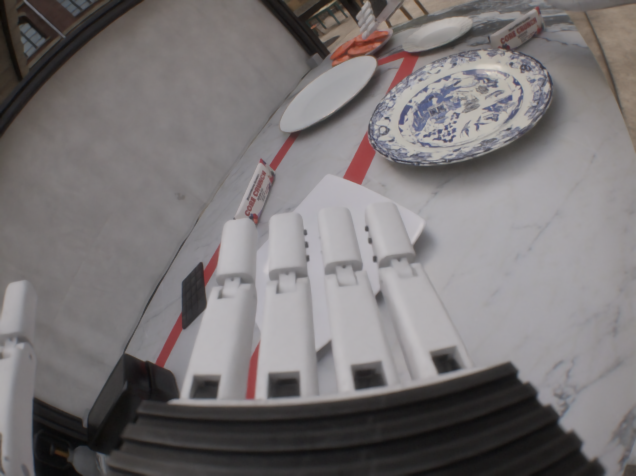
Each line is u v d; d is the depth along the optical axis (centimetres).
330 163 45.2
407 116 38.3
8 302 6.8
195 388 6.7
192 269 56.2
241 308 8.9
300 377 6.6
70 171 49.2
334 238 10.9
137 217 61.3
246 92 78.5
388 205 11.8
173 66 62.5
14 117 36.2
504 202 22.7
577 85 21.7
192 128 67.5
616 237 13.9
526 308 17.0
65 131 46.6
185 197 69.6
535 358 14.8
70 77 44.9
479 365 17.2
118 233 58.0
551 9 30.8
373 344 7.2
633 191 13.7
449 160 26.1
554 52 26.3
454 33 45.3
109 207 56.3
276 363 7.0
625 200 14.1
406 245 10.4
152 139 61.6
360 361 6.8
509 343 16.6
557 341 14.3
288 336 7.8
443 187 28.3
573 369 12.5
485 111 29.2
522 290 17.9
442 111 34.3
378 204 11.9
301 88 83.2
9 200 39.5
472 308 20.0
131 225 60.1
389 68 53.6
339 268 10.3
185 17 61.6
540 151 22.2
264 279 36.9
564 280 15.9
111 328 57.2
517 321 17.0
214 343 7.7
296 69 90.1
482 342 18.0
